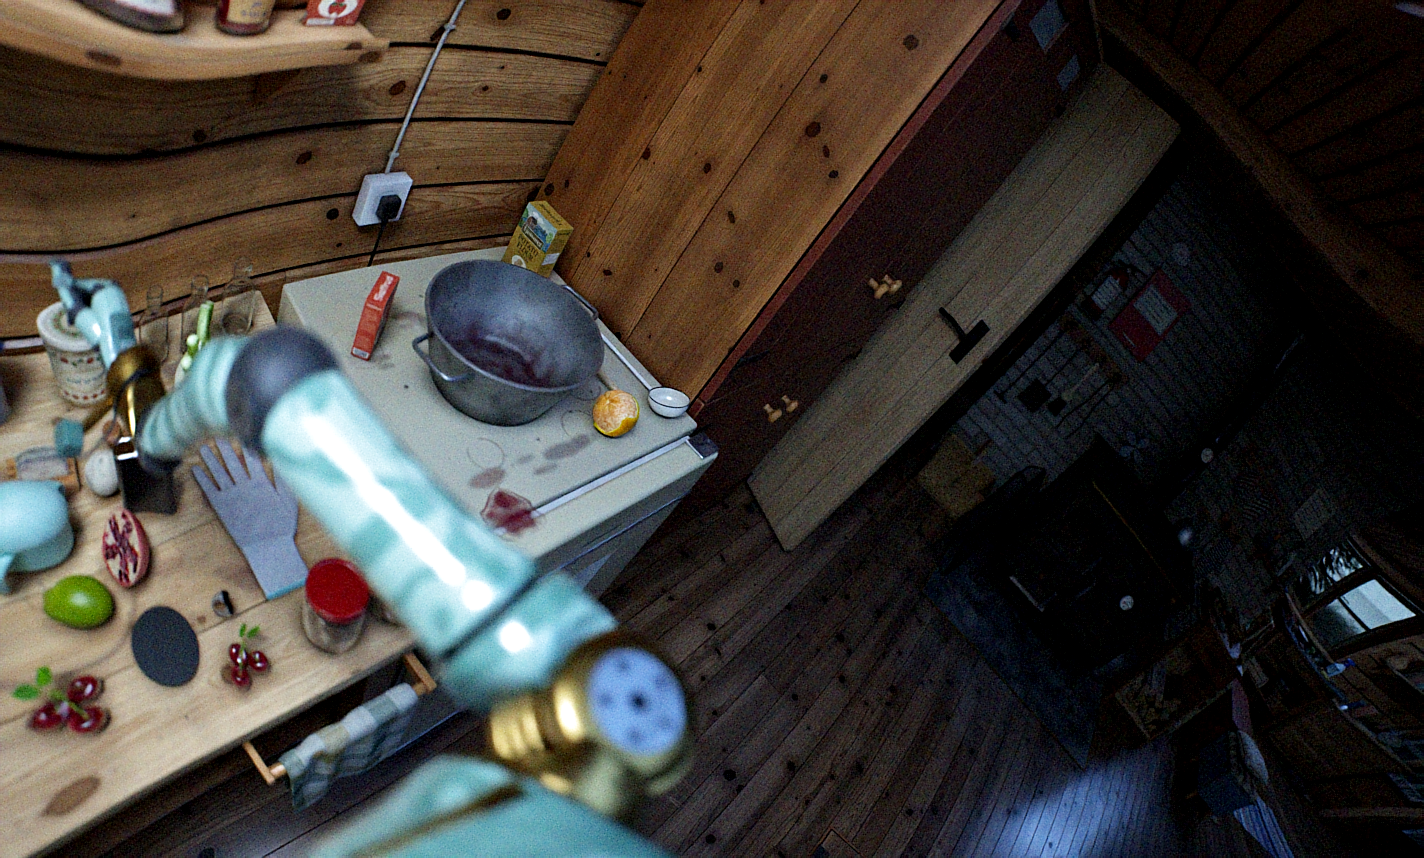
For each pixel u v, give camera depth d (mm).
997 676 2662
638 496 1057
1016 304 1826
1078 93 1607
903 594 2699
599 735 268
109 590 512
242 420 287
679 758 288
